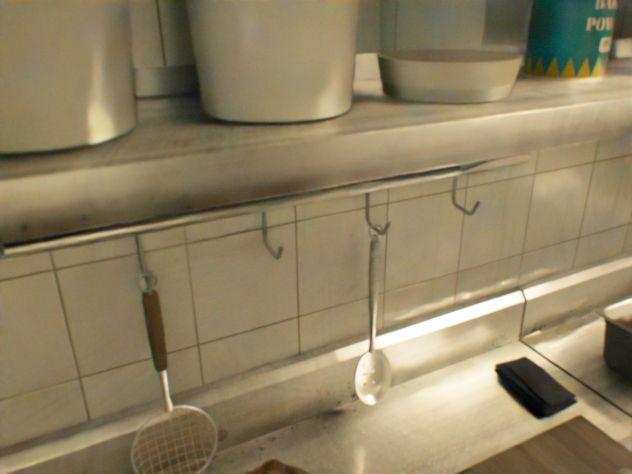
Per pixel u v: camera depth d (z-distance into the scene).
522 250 0.997
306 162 0.413
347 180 0.436
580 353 0.994
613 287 1.125
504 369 0.925
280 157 0.401
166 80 0.594
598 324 1.081
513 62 0.535
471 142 0.483
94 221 0.355
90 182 0.345
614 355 0.935
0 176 0.330
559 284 1.041
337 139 0.418
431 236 0.876
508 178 0.911
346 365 0.844
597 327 1.071
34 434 0.680
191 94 0.601
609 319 0.914
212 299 0.729
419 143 0.456
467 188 0.875
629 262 1.127
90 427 0.692
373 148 0.437
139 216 0.368
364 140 0.430
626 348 0.909
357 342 0.858
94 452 0.691
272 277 0.762
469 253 0.933
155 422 0.718
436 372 0.947
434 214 0.862
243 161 0.389
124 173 0.353
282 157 0.402
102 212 0.355
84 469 0.693
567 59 0.662
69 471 0.684
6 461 0.648
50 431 0.689
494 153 0.501
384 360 0.821
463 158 0.486
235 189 0.394
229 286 0.734
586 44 0.652
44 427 0.683
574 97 0.569
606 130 0.564
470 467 0.719
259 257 0.740
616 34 0.907
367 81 0.684
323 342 0.850
